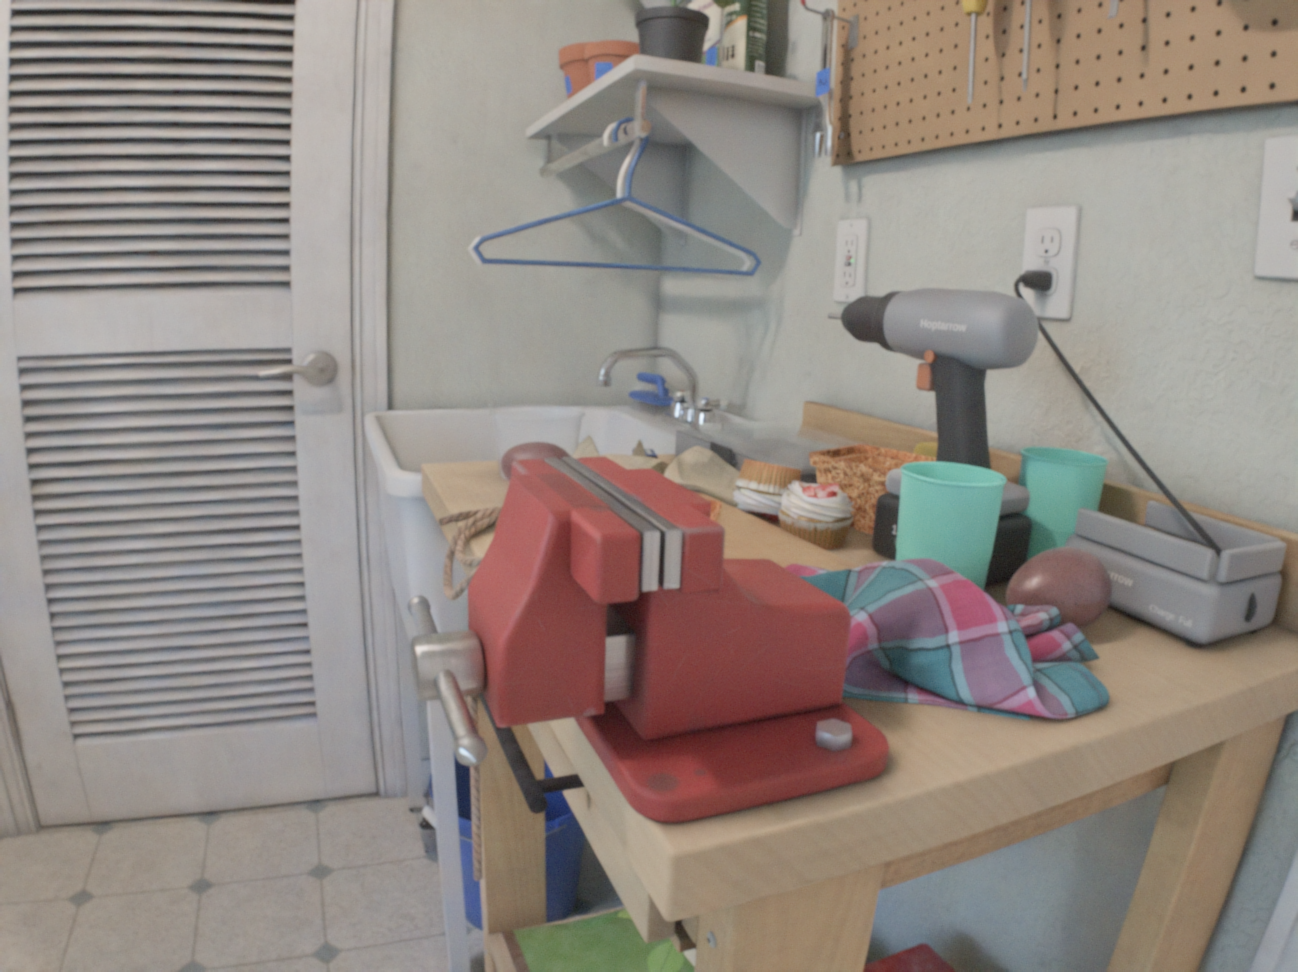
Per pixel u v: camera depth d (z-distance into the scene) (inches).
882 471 29.29
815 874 13.83
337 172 56.98
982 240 34.72
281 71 53.98
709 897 13.04
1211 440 25.33
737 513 29.98
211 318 56.11
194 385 57.12
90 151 50.29
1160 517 24.86
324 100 55.37
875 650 18.33
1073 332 30.57
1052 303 31.17
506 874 43.86
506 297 63.78
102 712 59.34
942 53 34.51
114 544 57.17
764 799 13.71
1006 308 23.41
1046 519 26.30
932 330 25.33
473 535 28.61
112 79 50.28
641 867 13.78
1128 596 22.29
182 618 60.80
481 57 58.60
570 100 49.51
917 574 18.37
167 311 54.82
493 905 44.04
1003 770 15.10
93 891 53.22
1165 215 26.19
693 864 12.73
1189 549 20.41
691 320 62.89
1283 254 22.16
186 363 57.03
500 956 42.75
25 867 54.32
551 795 60.96
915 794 14.30
